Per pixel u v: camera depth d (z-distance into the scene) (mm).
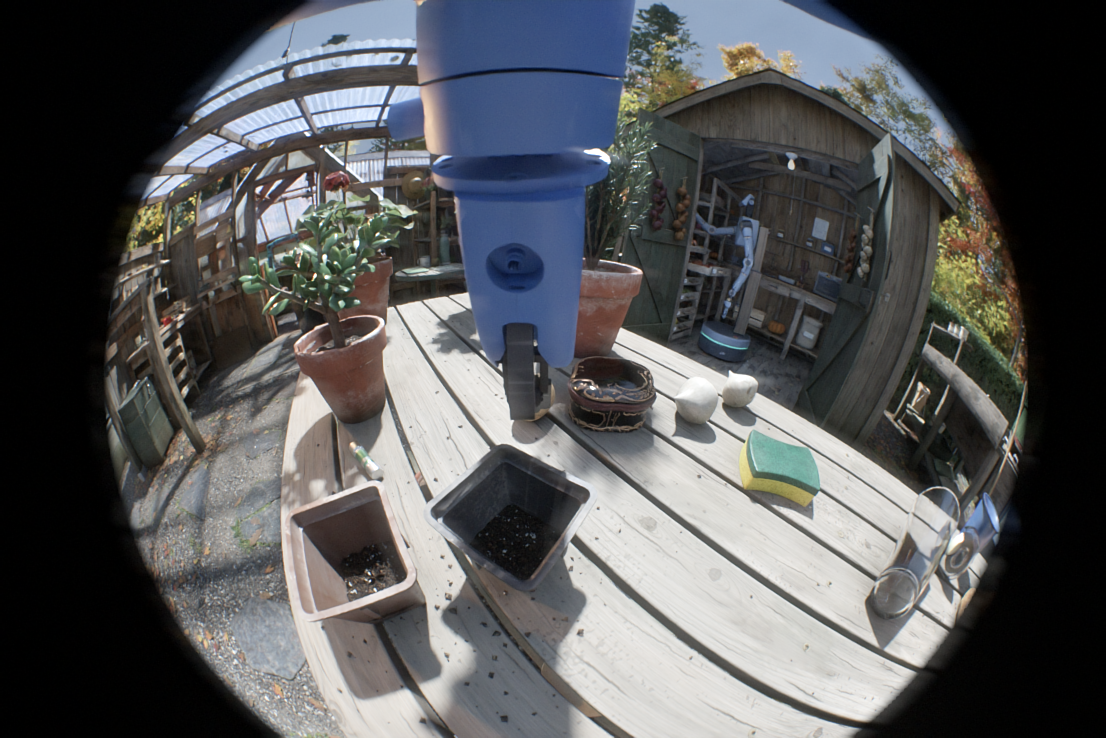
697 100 1209
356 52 409
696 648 113
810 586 123
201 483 539
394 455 230
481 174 76
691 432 296
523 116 54
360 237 212
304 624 75
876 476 210
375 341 236
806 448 232
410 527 171
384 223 209
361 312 438
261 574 437
